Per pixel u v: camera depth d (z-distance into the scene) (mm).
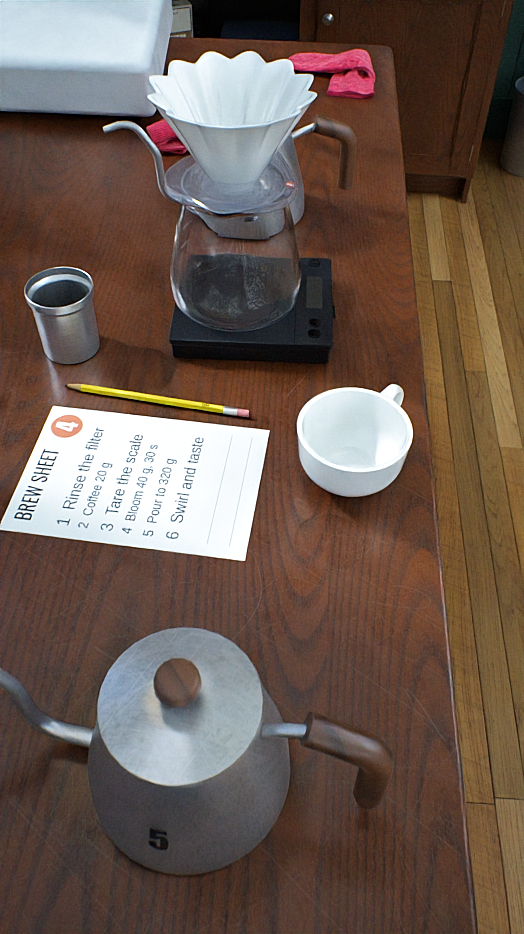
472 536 1747
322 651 565
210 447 690
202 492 657
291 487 663
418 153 2473
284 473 673
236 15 2625
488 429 1959
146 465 676
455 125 2394
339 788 503
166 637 454
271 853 478
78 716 532
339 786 504
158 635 456
